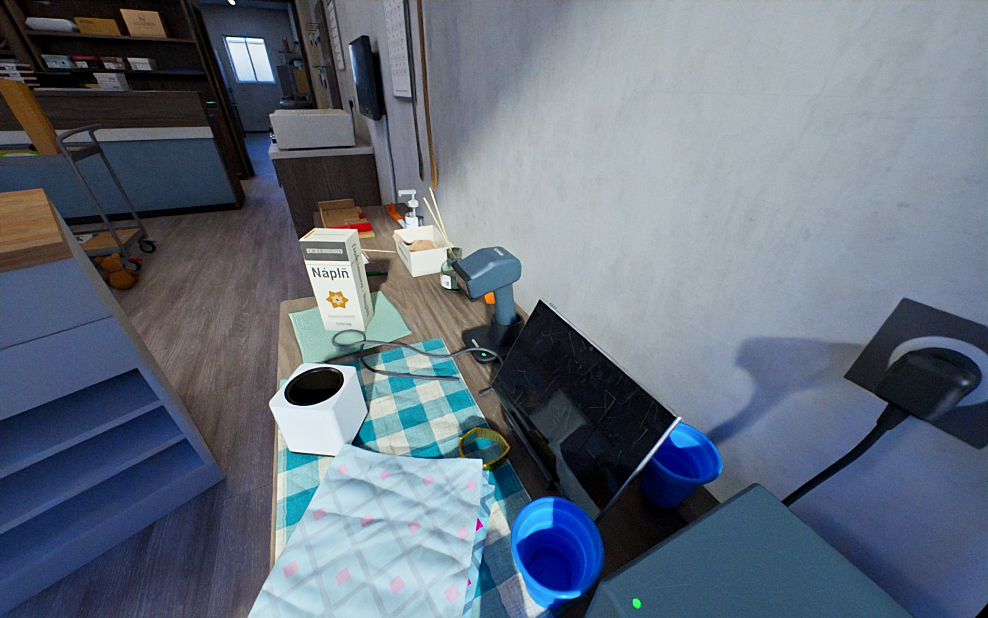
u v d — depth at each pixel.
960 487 0.249
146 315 2.161
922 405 0.233
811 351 0.312
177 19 4.281
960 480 0.248
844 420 0.301
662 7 0.362
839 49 0.254
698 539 0.264
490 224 0.856
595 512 0.381
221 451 1.379
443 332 0.713
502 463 0.461
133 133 3.283
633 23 0.396
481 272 0.544
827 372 0.305
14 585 0.945
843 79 0.256
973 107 0.209
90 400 1.012
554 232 0.623
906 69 0.229
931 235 0.235
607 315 0.546
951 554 0.261
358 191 2.160
